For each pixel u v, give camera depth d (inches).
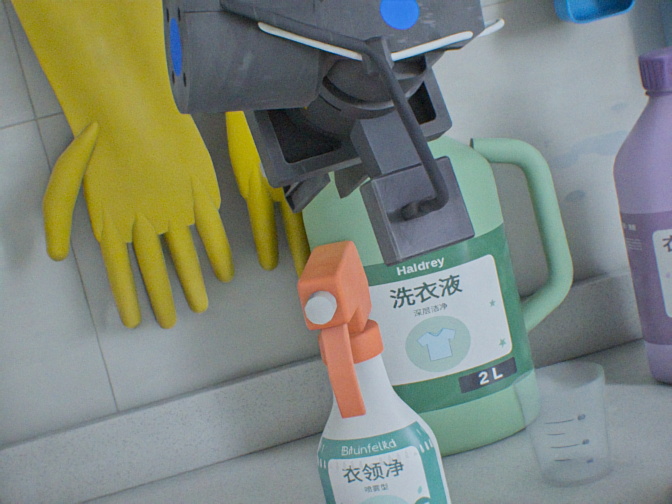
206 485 43.07
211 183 42.09
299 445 44.58
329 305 29.12
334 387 30.27
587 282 46.22
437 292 39.57
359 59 24.13
